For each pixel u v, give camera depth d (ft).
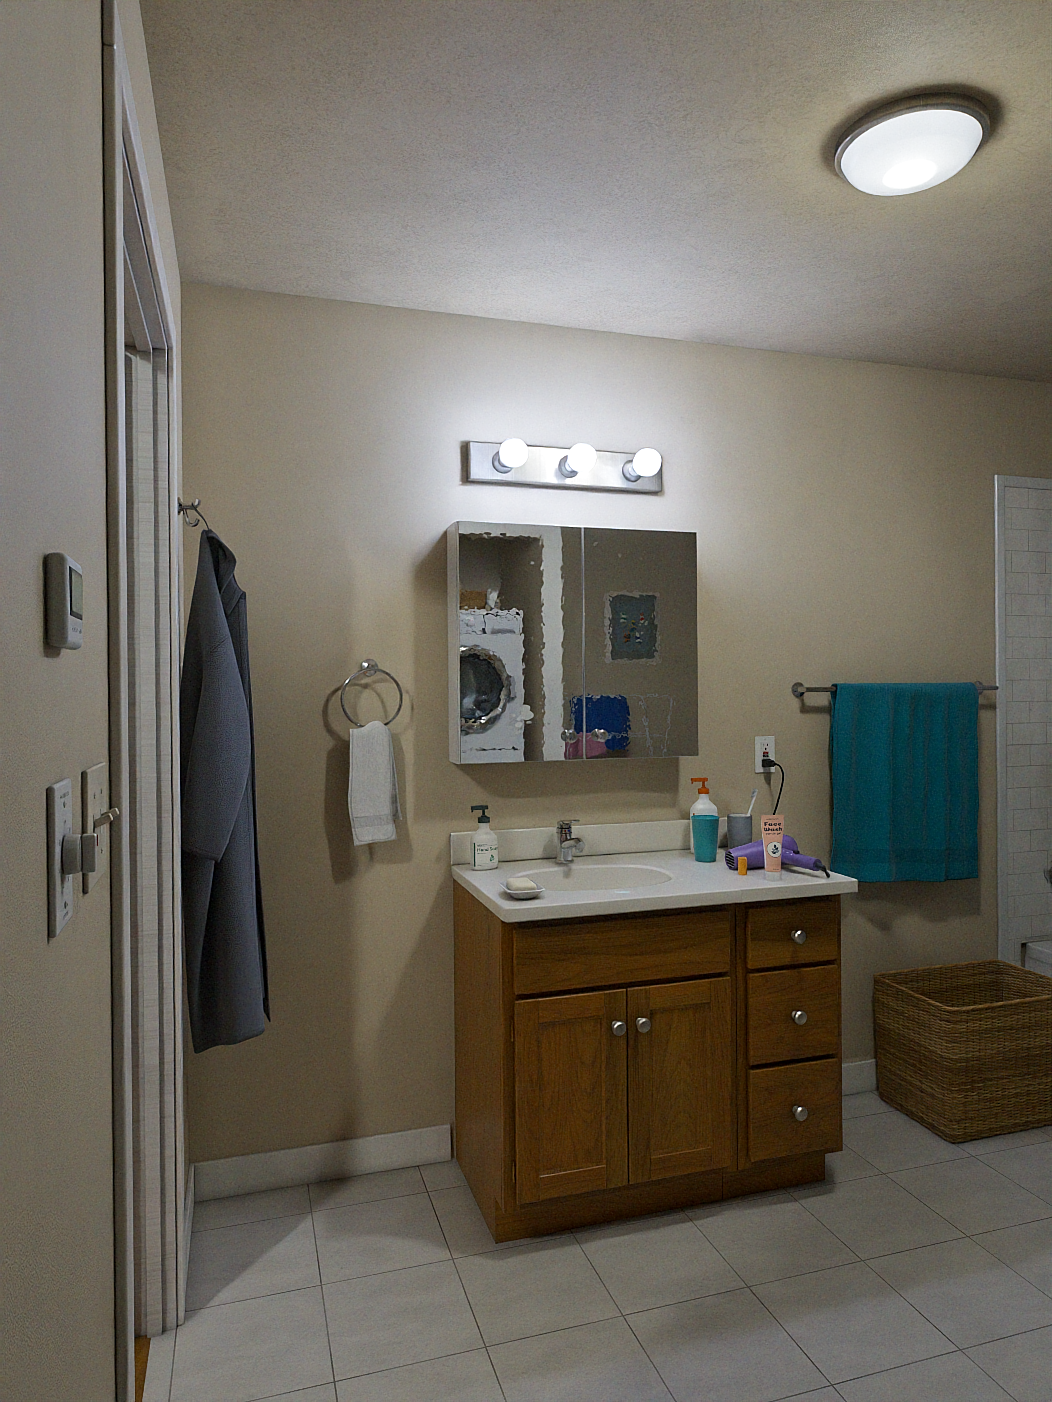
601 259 7.452
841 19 4.802
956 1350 5.967
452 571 8.241
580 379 8.862
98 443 3.152
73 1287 2.548
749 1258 6.951
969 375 10.246
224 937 6.957
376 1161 8.236
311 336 8.104
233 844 7.027
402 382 8.346
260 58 5.058
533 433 8.719
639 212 6.724
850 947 9.779
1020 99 5.469
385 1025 8.299
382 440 8.291
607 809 8.945
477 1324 6.252
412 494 8.373
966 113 5.473
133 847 6.155
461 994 8.197
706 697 9.267
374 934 8.270
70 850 2.337
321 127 5.680
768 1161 7.600
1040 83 5.325
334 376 8.164
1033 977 9.683
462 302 8.251
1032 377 10.387
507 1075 6.928
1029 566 10.466
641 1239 7.203
